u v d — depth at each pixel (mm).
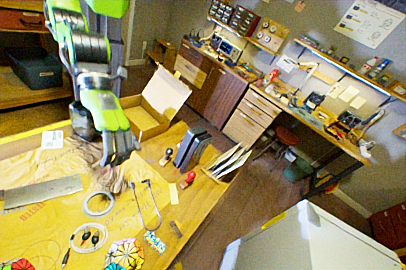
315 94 1970
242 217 1636
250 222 1630
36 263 370
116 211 494
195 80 2258
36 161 506
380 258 751
